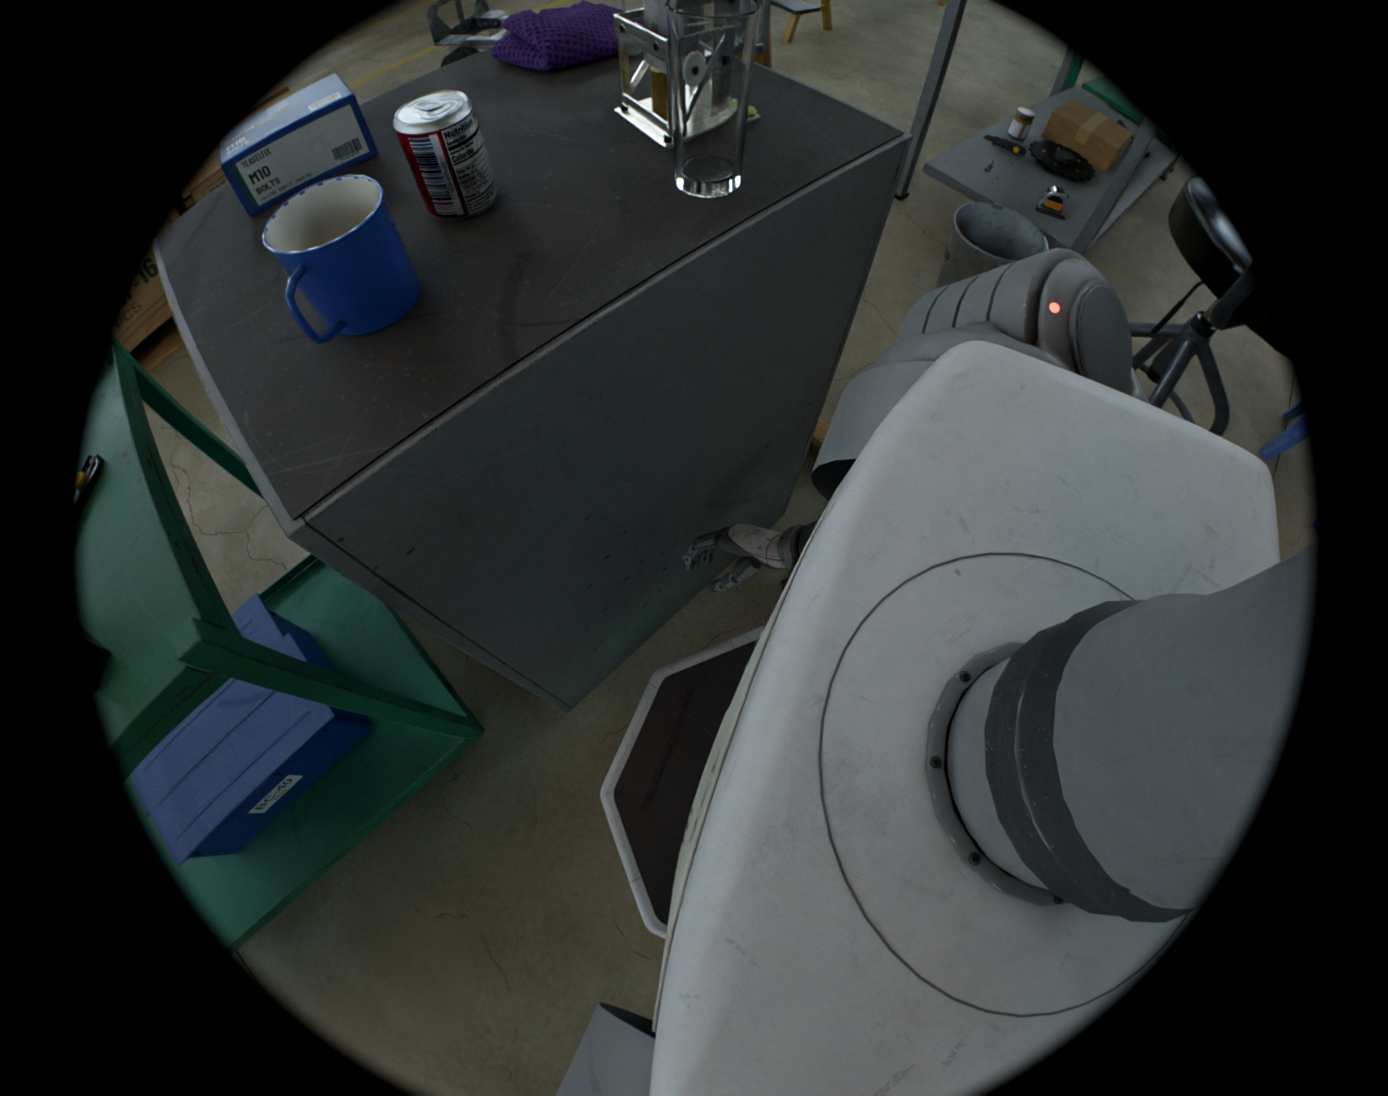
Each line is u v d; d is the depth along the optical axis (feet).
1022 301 0.786
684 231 1.466
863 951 0.384
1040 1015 0.356
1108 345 0.807
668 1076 0.353
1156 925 0.379
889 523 0.537
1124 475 0.567
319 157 1.549
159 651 1.345
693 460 2.343
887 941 0.387
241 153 1.361
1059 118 5.860
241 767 2.568
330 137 1.522
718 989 0.375
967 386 0.613
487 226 1.478
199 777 2.528
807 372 2.608
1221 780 0.183
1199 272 2.213
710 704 2.984
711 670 3.062
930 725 0.454
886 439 0.586
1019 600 0.505
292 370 1.254
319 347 1.285
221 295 1.385
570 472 1.710
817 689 0.469
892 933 0.389
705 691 3.013
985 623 0.495
